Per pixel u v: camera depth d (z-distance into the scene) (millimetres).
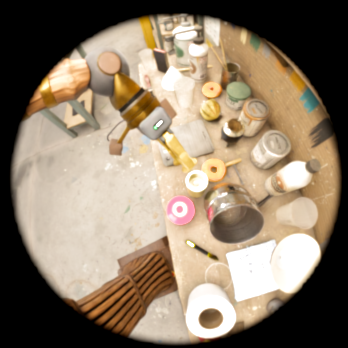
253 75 651
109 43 2707
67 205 1668
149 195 1572
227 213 571
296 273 321
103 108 2056
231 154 641
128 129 250
